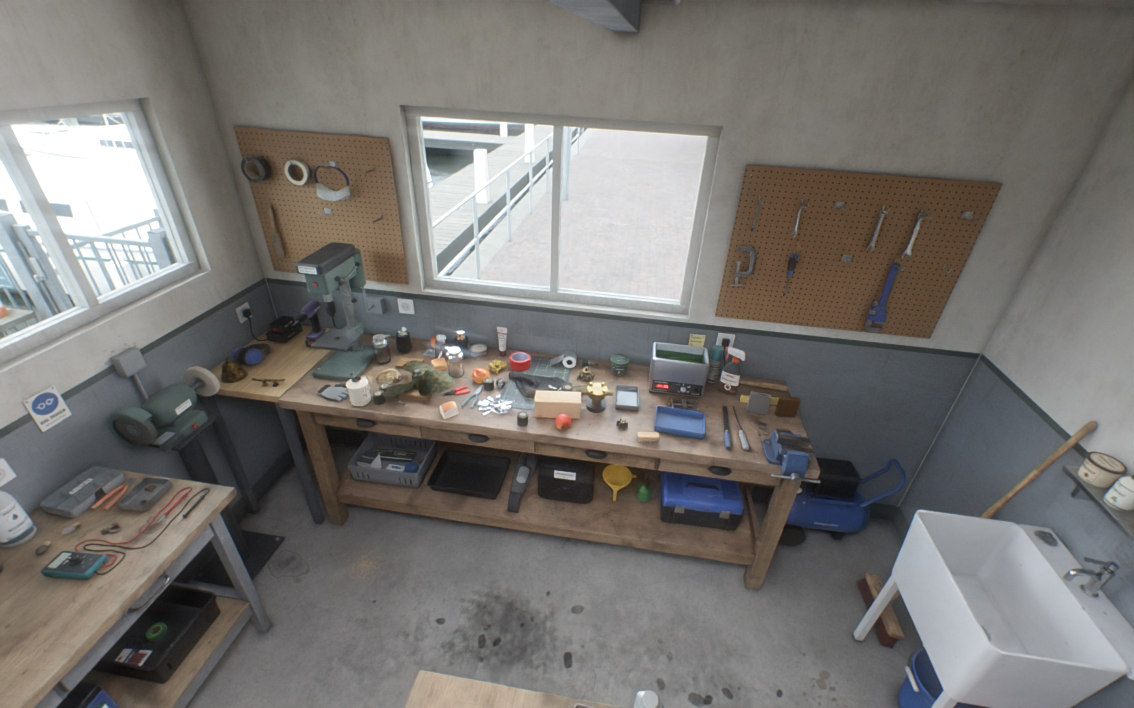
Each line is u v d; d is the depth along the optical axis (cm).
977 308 225.1
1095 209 185.1
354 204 240.4
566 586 249.5
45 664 133.2
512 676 212.8
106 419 196.2
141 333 206.6
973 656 155.5
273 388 232.9
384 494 263.8
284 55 213.2
